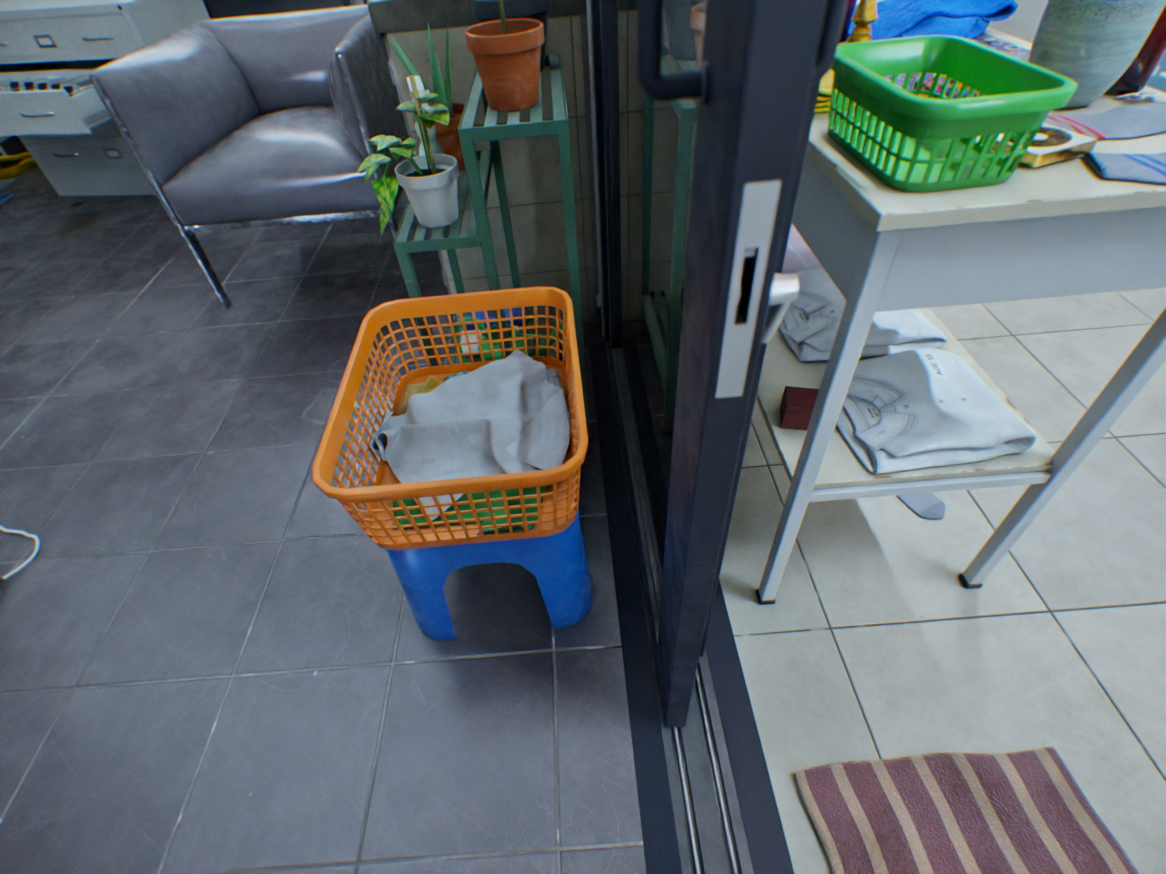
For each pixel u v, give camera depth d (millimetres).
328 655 1088
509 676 1037
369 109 1636
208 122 1788
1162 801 842
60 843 900
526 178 1469
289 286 2095
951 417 907
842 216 658
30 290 2211
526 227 1561
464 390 1088
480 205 1007
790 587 1122
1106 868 786
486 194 1202
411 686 1036
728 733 940
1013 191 551
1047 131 606
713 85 343
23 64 2719
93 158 2736
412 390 1139
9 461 1533
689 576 615
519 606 1133
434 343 1137
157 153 1671
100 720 1031
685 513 570
